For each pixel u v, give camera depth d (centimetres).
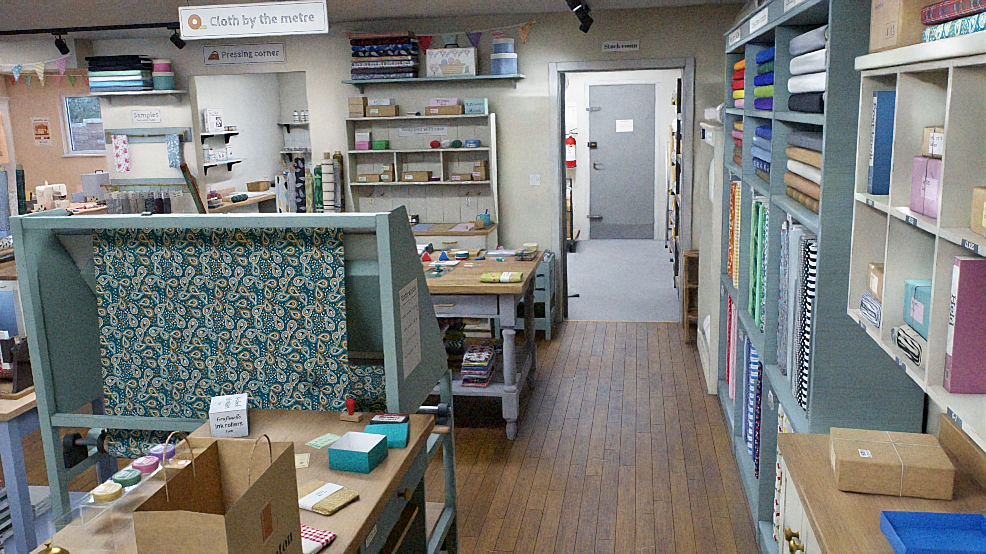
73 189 1206.4
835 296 225.7
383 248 238.3
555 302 672.8
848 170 218.5
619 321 683.7
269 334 261.2
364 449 217.5
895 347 178.1
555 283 679.9
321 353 259.0
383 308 242.1
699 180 645.3
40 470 427.0
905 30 173.4
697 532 346.8
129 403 272.6
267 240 257.5
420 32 657.8
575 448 434.8
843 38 212.1
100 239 267.2
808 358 261.0
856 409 231.1
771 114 307.7
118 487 175.1
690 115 634.8
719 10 617.4
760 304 363.9
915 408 228.3
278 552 144.1
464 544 342.7
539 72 648.7
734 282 449.2
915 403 228.0
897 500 184.1
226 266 260.9
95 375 294.9
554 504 374.7
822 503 183.8
